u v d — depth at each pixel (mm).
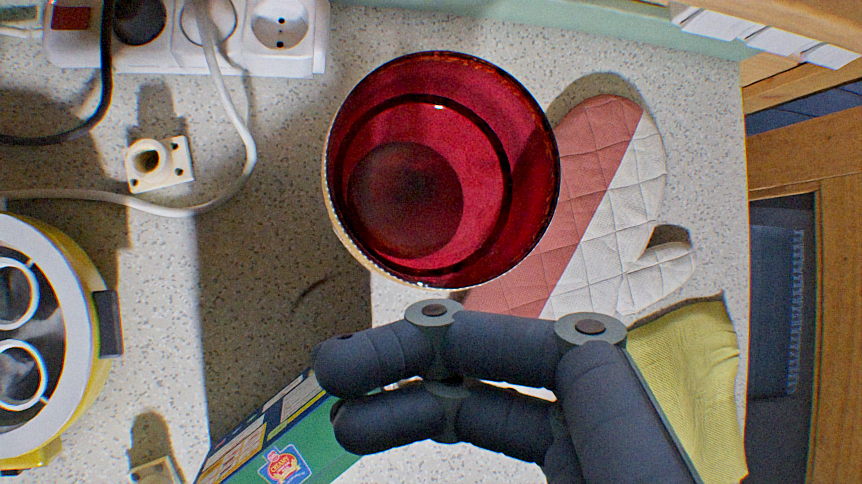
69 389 312
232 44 366
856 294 502
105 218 380
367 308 421
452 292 435
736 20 369
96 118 345
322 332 413
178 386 388
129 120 386
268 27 388
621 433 87
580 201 437
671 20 391
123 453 377
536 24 454
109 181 382
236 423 397
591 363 107
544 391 433
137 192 383
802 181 576
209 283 396
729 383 478
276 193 409
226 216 400
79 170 377
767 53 515
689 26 382
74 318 315
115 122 384
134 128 387
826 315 540
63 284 314
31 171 368
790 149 592
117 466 376
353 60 424
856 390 494
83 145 378
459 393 129
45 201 371
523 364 120
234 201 402
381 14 430
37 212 369
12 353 323
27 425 305
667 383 449
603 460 85
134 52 351
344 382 119
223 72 397
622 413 91
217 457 338
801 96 582
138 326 384
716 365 470
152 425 383
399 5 425
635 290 452
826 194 542
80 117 378
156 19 348
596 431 91
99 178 380
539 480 447
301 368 408
